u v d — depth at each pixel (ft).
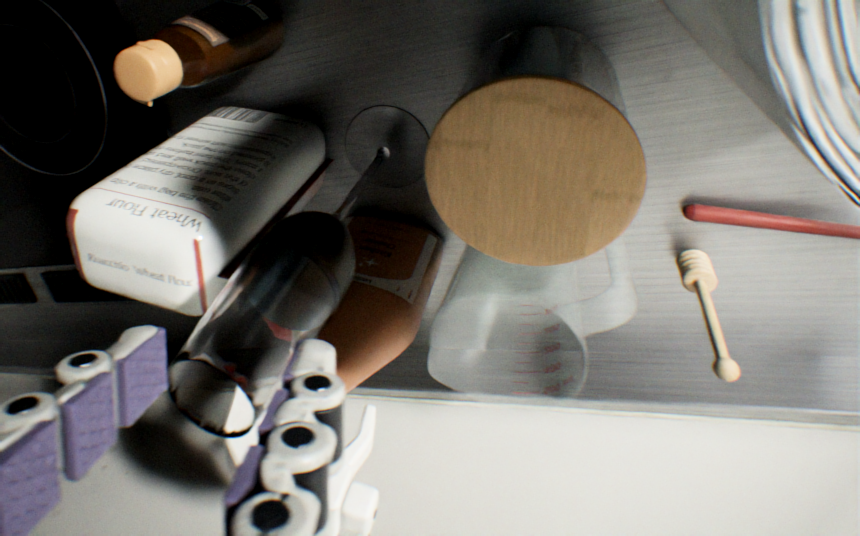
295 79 1.473
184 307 1.046
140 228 1.018
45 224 2.096
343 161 1.524
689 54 1.123
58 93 1.782
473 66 1.290
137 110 1.697
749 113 1.128
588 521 1.135
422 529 1.222
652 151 1.225
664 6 1.105
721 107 1.141
